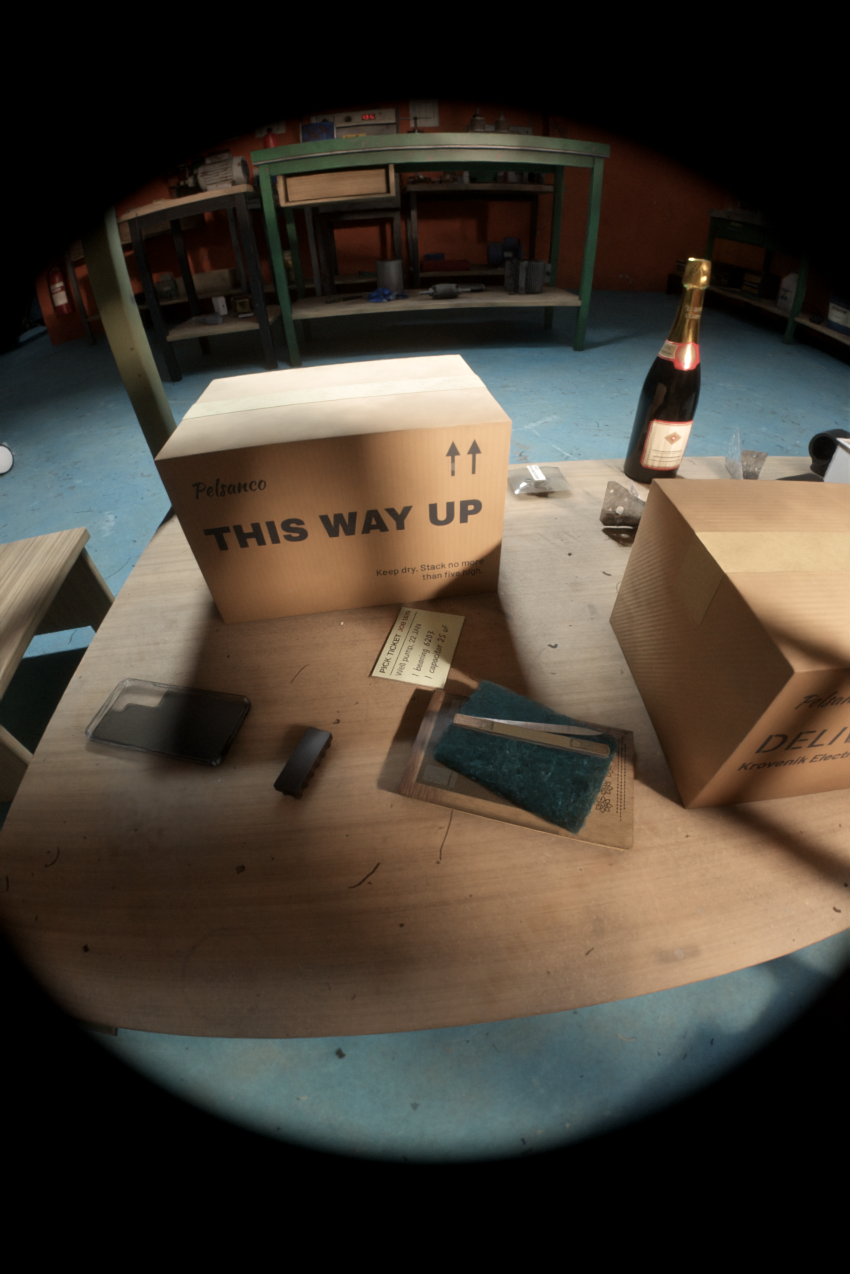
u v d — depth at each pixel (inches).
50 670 28.92
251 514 17.05
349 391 19.05
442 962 11.23
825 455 30.32
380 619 20.49
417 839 13.59
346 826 13.93
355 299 82.19
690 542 13.15
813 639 9.77
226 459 15.47
